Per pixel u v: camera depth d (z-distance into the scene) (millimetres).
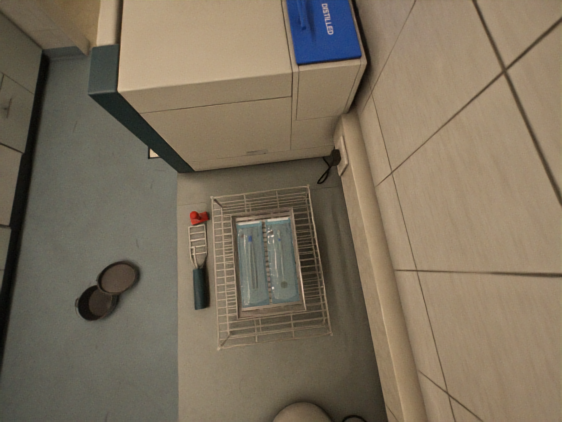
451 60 286
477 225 277
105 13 506
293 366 693
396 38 396
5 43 1729
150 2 509
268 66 462
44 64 2088
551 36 185
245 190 832
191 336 717
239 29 487
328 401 670
